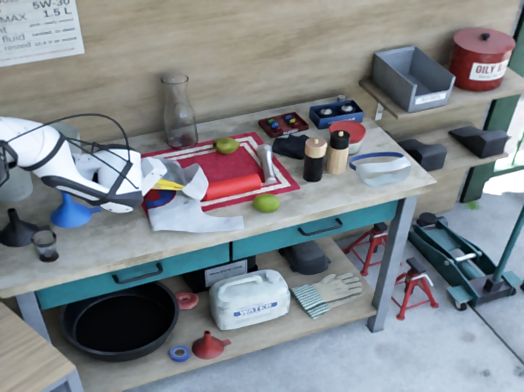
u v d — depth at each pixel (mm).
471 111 2938
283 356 2757
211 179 2210
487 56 2432
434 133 2912
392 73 2435
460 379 2696
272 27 2275
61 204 2043
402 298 2991
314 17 2308
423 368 2730
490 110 3043
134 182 1737
